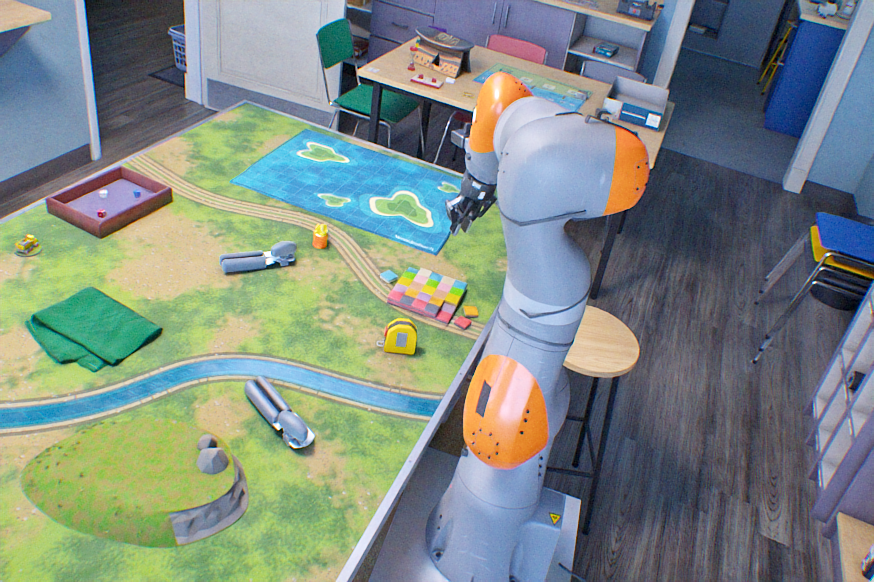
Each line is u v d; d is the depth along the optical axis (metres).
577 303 1.101
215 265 1.769
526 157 0.983
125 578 1.090
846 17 5.930
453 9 5.050
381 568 1.382
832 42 5.751
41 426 1.294
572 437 2.813
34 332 1.475
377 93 3.588
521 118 1.166
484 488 1.311
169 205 1.957
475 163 1.442
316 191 2.145
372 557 1.978
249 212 1.994
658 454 2.813
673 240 4.282
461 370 1.597
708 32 8.087
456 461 1.630
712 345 3.470
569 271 1.075
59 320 1.488
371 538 1.214
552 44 4.890
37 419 1.305
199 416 1.371
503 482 1.310
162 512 1.141
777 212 4.848
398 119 3.914
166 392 1.407
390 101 4.083
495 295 1.858
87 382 1.395
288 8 4.250
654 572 2.368
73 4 3.527
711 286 3.919
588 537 2.440
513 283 1.113
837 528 2.498
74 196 1.885
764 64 8.030
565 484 2.614
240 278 1.743
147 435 1.258
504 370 1.144
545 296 1.083
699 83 7.022
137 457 1.217
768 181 5.268
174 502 1.158
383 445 1.386
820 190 5.123
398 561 1.401
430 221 2.108
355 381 1.517
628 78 4.123
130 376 1.426
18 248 1.674
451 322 1.735
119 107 4.541
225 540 1.168
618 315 3.549
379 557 1.401
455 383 1.560
